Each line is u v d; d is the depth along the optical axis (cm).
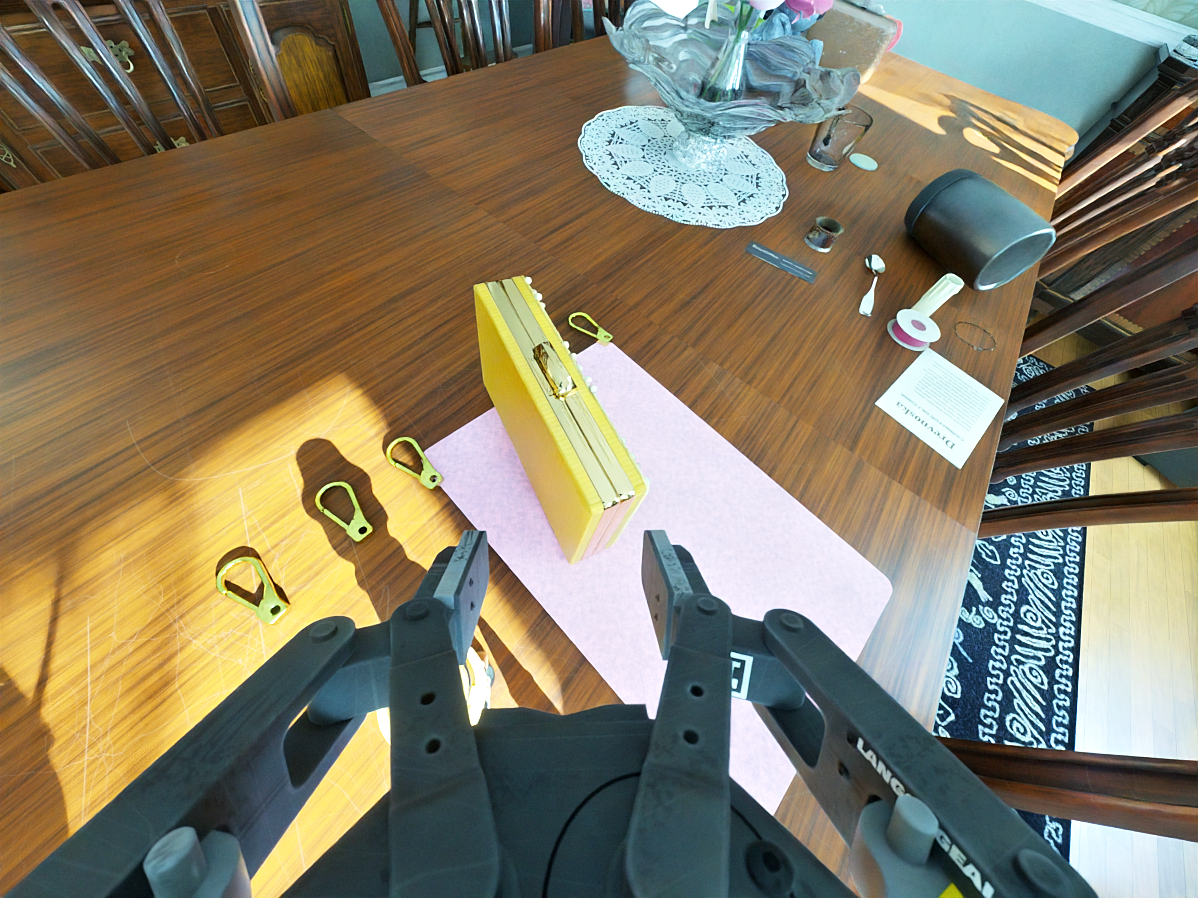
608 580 34.9
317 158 59.1
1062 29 169.5
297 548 32.9
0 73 55.4
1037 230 57.1
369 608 31.5
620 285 54.9
